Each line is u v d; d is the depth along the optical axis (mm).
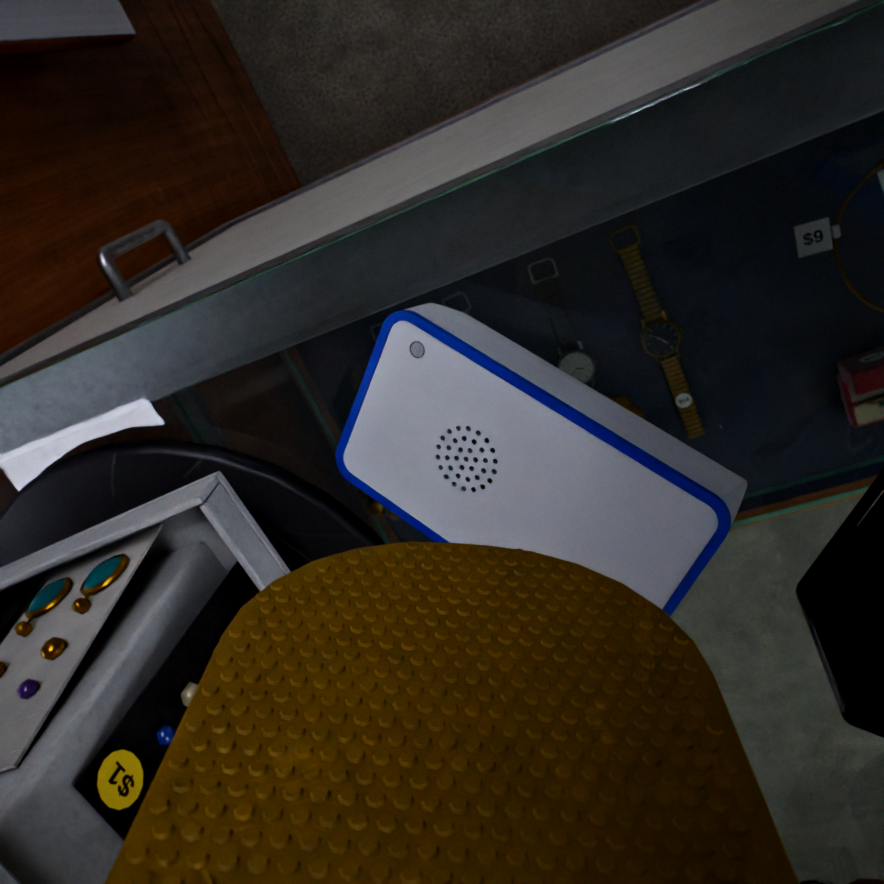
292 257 289
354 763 130
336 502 320
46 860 193
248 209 1003
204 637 258
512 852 115
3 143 639
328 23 1090
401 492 282
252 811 119
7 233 613
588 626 167
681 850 118
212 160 955
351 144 1157
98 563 286
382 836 117
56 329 534
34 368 334
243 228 674
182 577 271
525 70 1080
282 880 110
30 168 659
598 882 112
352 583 177
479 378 254
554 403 244
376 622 164
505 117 512
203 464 313
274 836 115
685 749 137
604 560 251
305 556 323
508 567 187
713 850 118
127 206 768
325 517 316
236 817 119
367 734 135
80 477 324
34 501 333
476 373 254
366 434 282
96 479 323
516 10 1050
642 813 124
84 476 323
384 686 146
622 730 140
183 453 313
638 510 241
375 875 111
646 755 134
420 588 176
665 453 242
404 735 135
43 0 638
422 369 264
